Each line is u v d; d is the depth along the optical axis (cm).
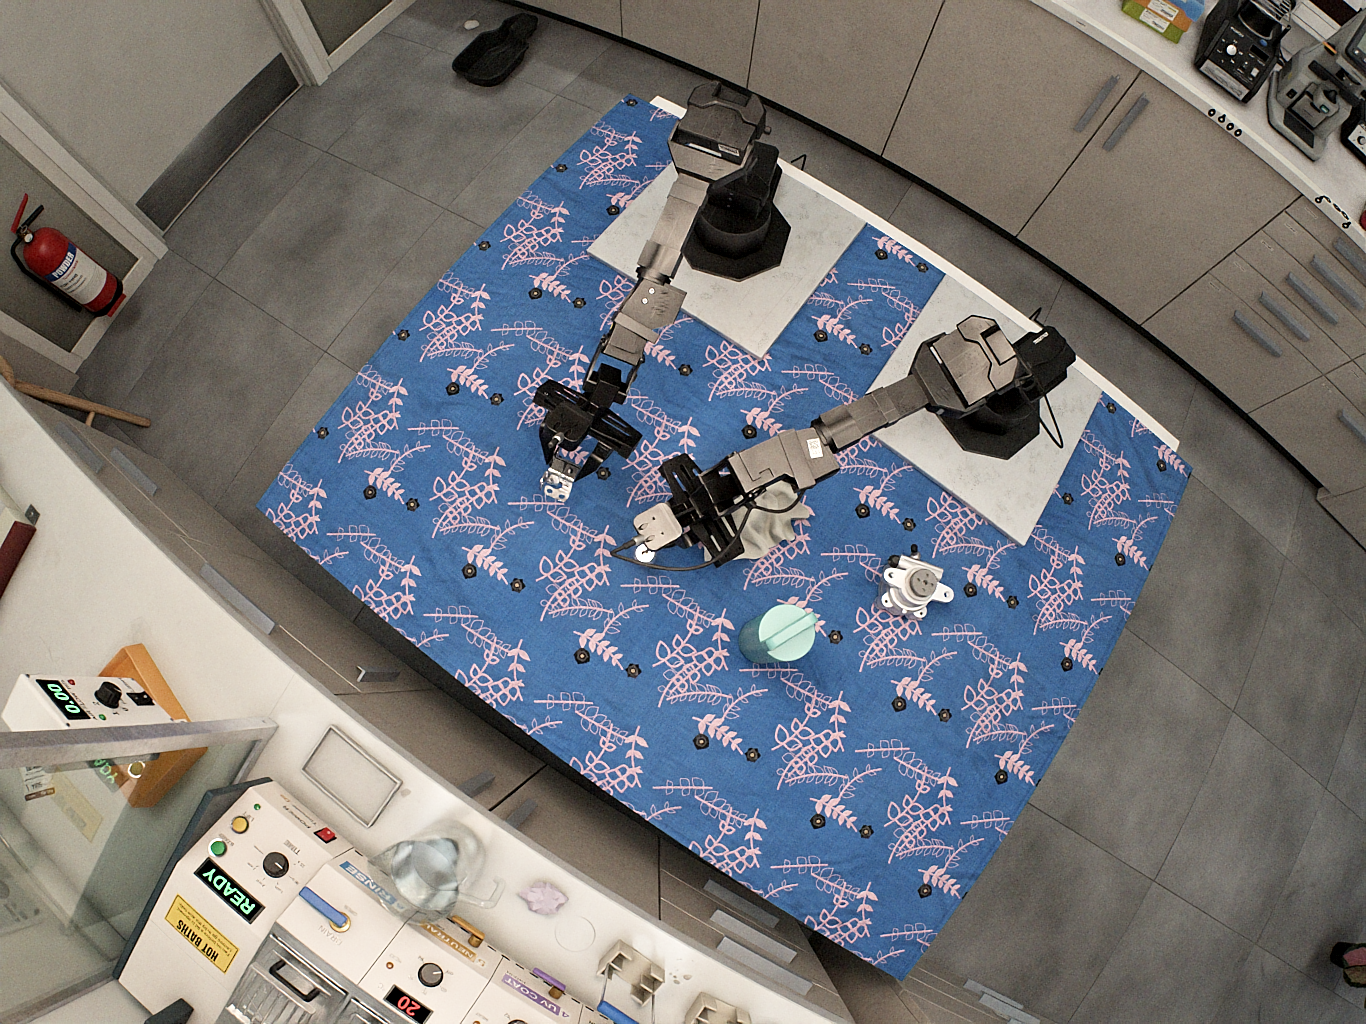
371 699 122.8
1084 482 114.6
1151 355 200.2
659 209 122.1
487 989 74.4
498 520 113.1
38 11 114.6
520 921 87.2
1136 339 201.1
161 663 93.1
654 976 82.3
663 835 174.4
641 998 82.4
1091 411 115.5
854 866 103.1
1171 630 183.6
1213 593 185.6
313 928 71.8
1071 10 117.2
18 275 156.9
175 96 175.1
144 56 154.8
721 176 79.4
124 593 95.0
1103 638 109.5
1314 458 176.6
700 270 119.2
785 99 200.7
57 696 54.9
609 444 93.4
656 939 86.9
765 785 105.6
